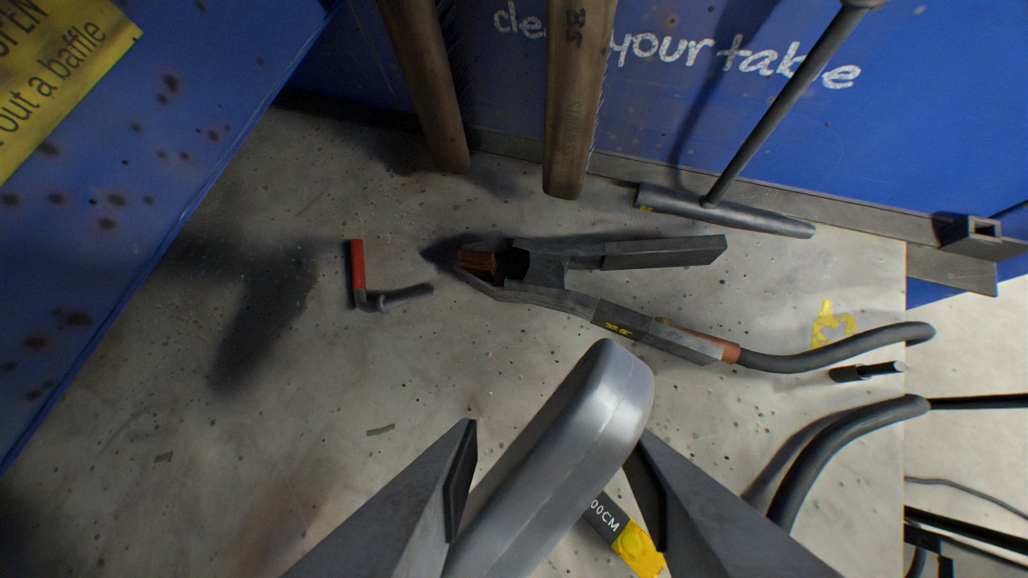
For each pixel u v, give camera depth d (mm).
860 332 243
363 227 344
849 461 232
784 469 235
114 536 271
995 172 228
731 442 244
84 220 150
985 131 209
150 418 301
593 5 157
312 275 331
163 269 355
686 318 277
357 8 281
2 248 132
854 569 213
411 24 196
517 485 79
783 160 273
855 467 231
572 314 288
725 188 242
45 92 130
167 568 259
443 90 233
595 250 273
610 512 220
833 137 244
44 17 125
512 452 97
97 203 152
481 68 292
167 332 329
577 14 161
